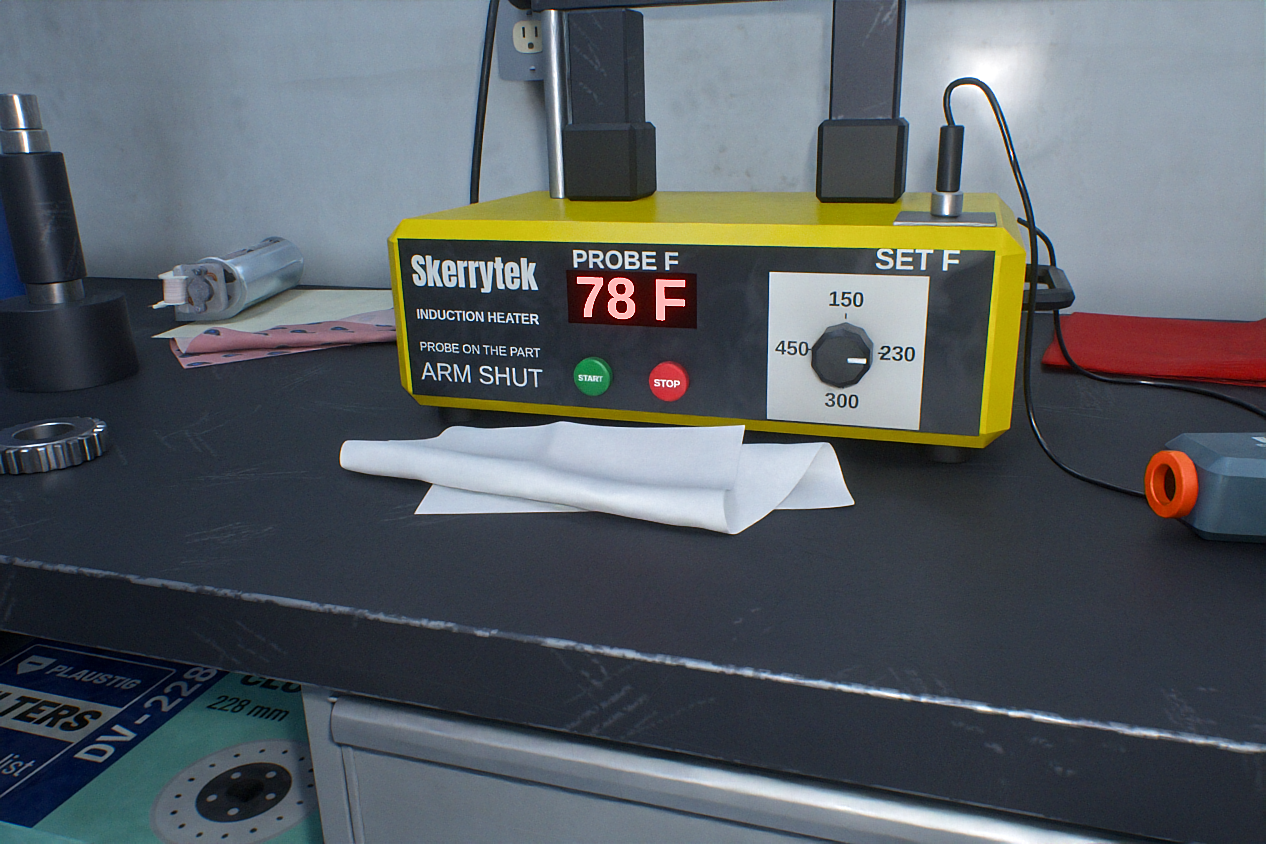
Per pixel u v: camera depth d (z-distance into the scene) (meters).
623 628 0.374
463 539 0.455
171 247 1.182
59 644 1.068
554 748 0.410
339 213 1.098
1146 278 0.869
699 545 0.443
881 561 0.424
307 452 0.576
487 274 0.565
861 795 0.375
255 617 0.409
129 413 0.659
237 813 0.740
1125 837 0.351
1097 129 0.845
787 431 0.550
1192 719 0.312
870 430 0.529
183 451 0.582
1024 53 0.845
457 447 0.558
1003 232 0.484
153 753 0.812
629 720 0.367
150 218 1.178
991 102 0.489
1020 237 0.529
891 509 0.477
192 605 0.418
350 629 0.395
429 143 1.039
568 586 0.408
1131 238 0.863
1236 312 0.856
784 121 0.922
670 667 0.354
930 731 0.330
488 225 0.566
